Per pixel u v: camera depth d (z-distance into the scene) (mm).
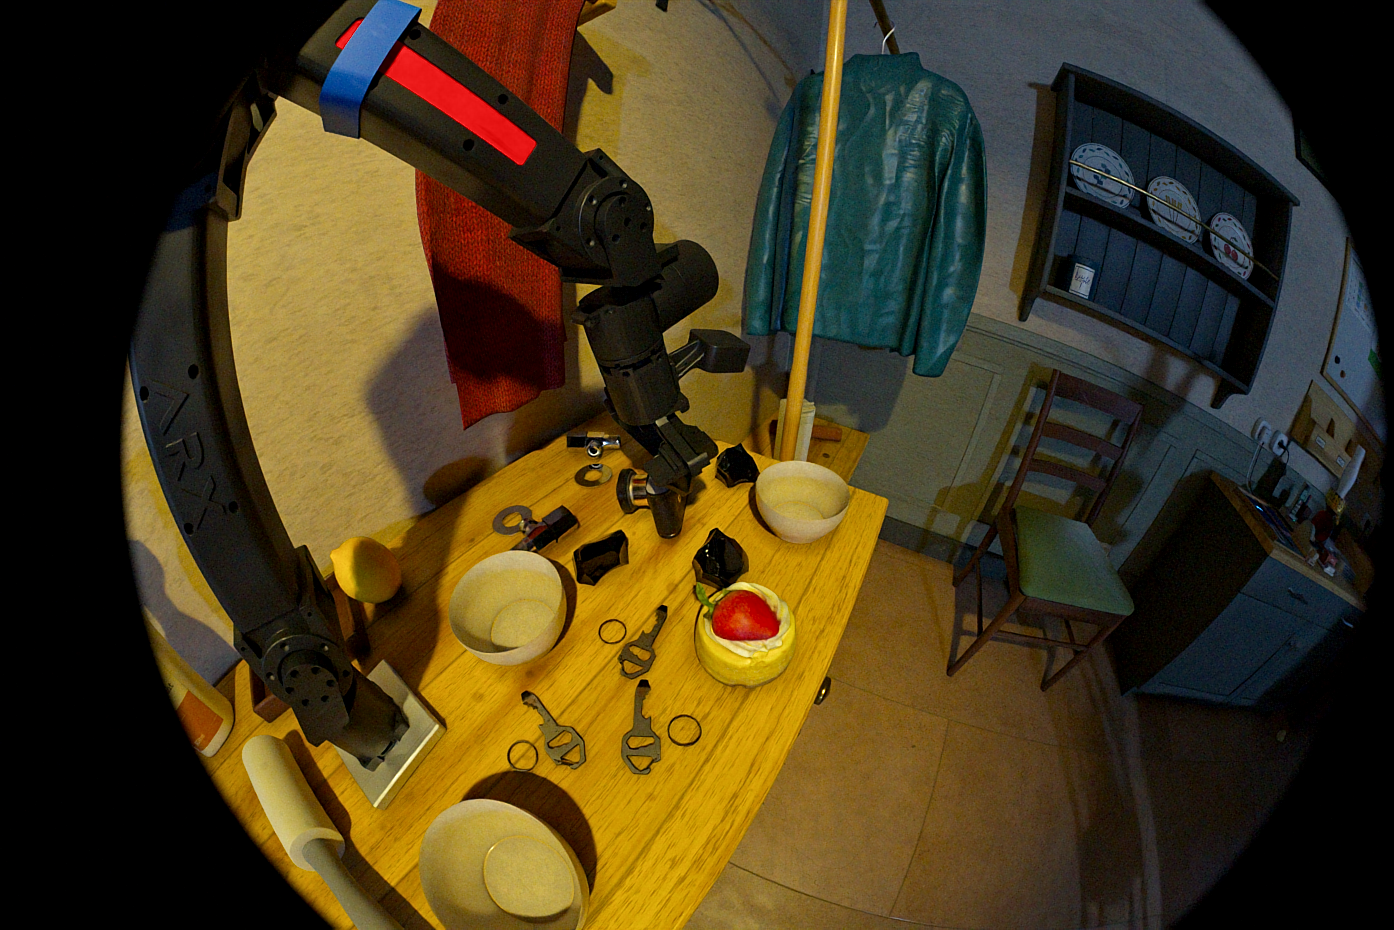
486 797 137
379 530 295
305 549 111
